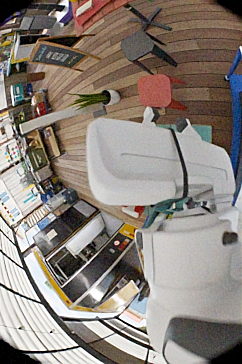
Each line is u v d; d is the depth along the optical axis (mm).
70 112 1210
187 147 117
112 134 99
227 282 51
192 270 60
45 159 2605
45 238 2575
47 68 1726
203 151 124
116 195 80
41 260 2103
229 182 122
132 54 596
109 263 2026
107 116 1627
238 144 678
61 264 3180
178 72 804
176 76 842
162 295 67
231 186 121
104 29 746
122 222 2982
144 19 437
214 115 855
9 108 2487
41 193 4275
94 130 93
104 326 1864
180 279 62
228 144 888
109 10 206
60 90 1892
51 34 1007
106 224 3745
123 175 85
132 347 964
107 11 214
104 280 1820
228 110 725
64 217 3198
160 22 459
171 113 1112
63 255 3249
